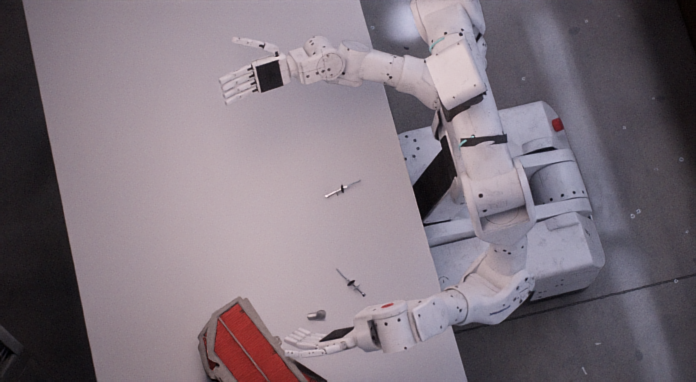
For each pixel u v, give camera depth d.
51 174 4.229
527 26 4.407
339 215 3.376
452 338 3.279
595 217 4.201
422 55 4.371
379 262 3.338
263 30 3.536
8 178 4.224
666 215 4.205
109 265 3.329
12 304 4.095
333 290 3.315
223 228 3.363
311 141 3.438
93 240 3.349
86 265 3.329
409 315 2.864
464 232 3.728
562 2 4.436
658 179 4.243
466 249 3.770
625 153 4.270
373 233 3.362
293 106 3.469
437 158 3.500
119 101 3.468
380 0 4.432
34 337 4.064
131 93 3.476
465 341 4.072
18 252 4.148
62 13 3.546
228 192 3.393
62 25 3.535
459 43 2.849
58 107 3.462
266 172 3.411
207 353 3.135
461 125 2.930
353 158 3.425
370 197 3.392
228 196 3.389
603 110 4.316
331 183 3.403
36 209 4.192
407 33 4.395
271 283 3.319
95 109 3.461
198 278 3.321
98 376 3.241
